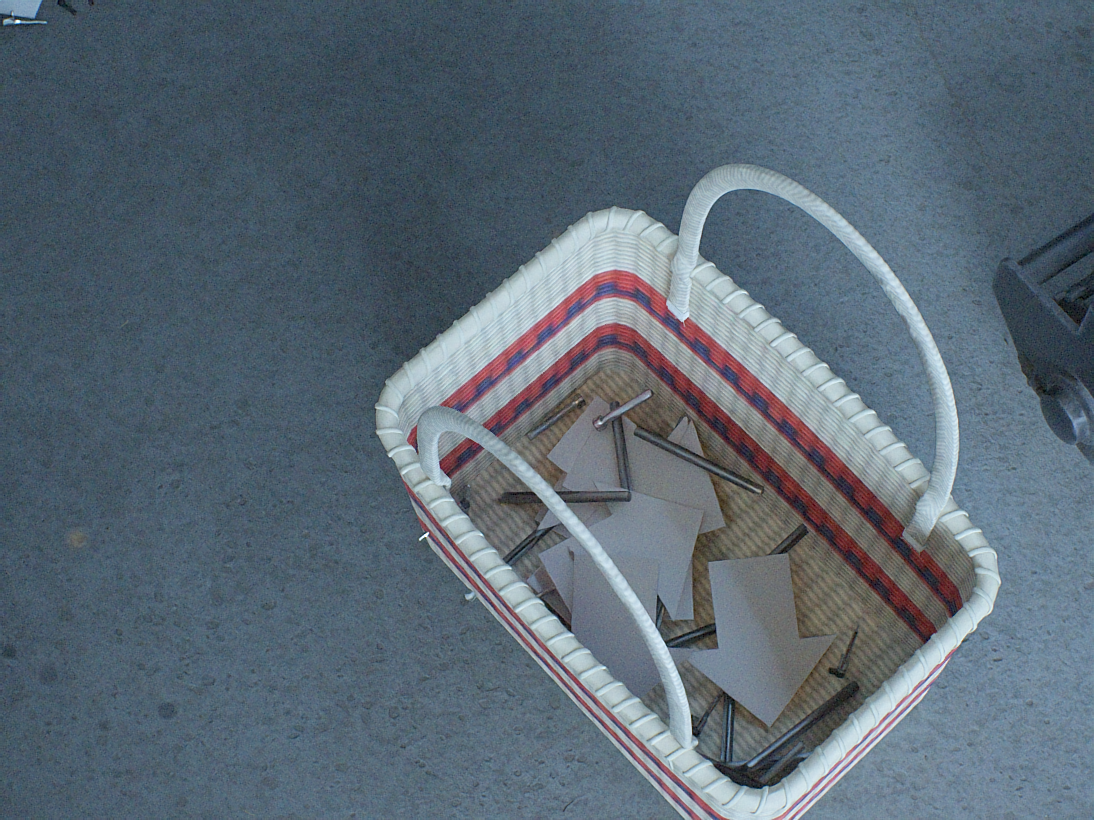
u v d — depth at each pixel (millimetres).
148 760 1575
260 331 1723
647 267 1505
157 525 1655
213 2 1863
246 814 1556
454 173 1779
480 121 1799
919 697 1532
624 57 1822
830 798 1546
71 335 1728
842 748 1297
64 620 1624
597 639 1568
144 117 1814
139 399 1701
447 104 1808
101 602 1629
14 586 1637
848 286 1722
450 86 1815
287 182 1781
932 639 1327
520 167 1779
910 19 1830
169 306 1736
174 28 1853
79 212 1777
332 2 1857
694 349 1547
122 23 1858
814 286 1723
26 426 1695
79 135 1810
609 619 1565
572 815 1548
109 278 1749
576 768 1563
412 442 1500
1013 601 1604
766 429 1539
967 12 1832
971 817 1535
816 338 1703
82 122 1815
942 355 1693
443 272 1739
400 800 1557
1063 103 1789
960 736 1562
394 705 1588
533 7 1847
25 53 1849
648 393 1613
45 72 1839
